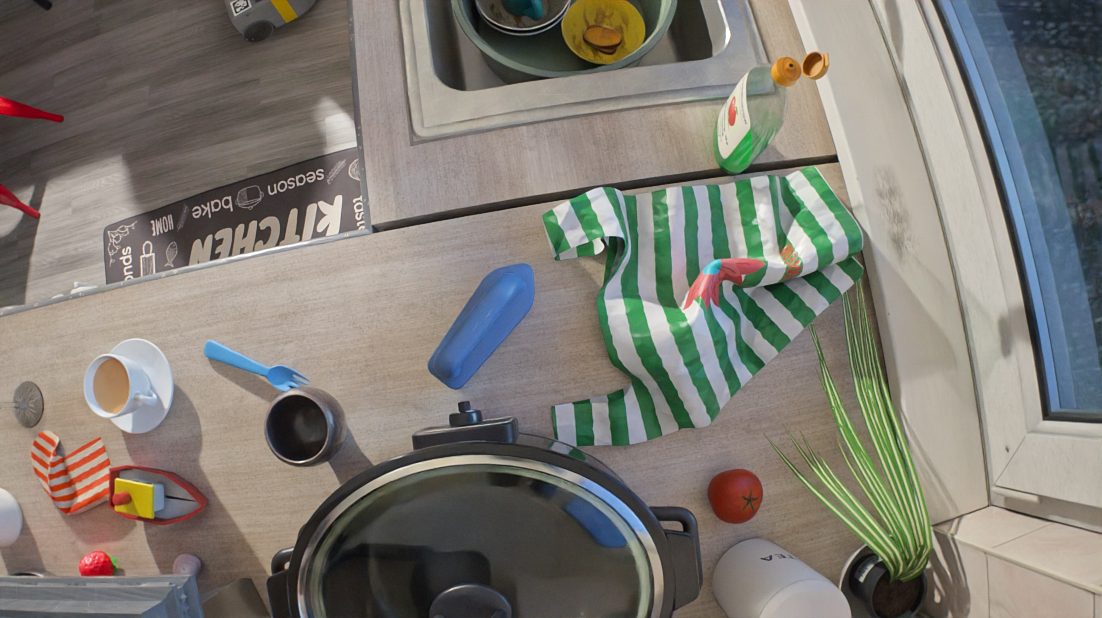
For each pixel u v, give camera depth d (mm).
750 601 537
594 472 515
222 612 576
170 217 1645
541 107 729
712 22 784
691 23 857
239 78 1705
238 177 1666
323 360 697
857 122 683
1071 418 479
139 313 704
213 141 1681
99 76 1716
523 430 687
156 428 687
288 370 687
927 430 640
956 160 590
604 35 884
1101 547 423
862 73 691
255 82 1702
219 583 664
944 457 636
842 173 722
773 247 677
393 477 508
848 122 683
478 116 728
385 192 720
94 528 670
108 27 1739
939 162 622
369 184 721
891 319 655
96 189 1668
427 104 730
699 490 678
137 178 1670
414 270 708
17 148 1690
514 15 891
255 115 1689
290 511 676
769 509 675
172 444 684
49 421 687
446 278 707
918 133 682
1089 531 463
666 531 511
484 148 725
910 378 647
